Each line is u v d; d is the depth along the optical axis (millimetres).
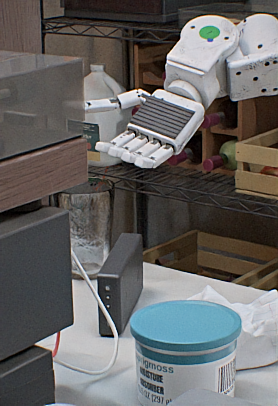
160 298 1307
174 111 1462
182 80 1485
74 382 1089
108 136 2755
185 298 1306
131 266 1241
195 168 2733
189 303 1077
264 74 1504
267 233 2996
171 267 2919
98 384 1084
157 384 1008
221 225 3086
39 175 920
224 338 992
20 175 900
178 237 2937
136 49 2730
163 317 1044
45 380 970
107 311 1186
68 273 976
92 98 2744
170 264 2914
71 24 2659
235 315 1040
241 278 2623
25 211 958
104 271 1185
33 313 945
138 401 1046
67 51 3283
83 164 966
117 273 1178
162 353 994
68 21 2687
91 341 1188
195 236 2985
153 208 3225
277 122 2734
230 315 1044
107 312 1120
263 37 1509
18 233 913
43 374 968
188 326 1021
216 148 2713
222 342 991
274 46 1495
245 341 1104
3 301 911
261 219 2997
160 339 989
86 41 3227
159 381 1005
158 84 2740
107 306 1184
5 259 904
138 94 1498
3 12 1318
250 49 1510
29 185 911
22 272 925
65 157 944
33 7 1365
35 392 961
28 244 925
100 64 2787
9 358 955
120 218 3315
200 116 1471
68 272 976
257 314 1200
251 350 1107
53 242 952
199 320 1034
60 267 966
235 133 2632
